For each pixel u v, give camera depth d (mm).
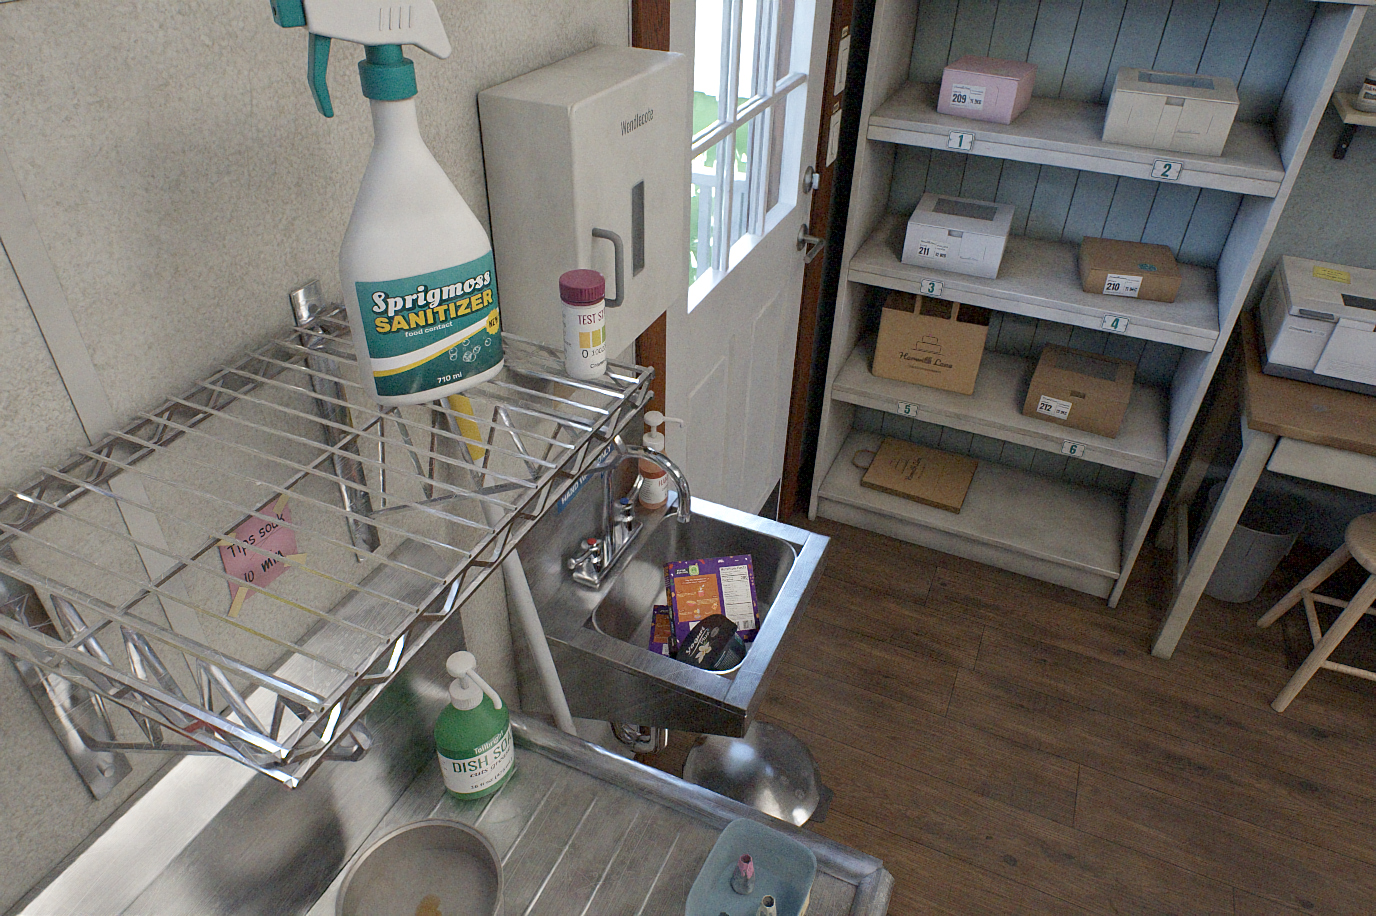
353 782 938
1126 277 2151
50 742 654
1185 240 2324
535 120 891
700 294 1685
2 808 632
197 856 755
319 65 526
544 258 976
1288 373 2063
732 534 1469
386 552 967
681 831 1003
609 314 1056
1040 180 2391
